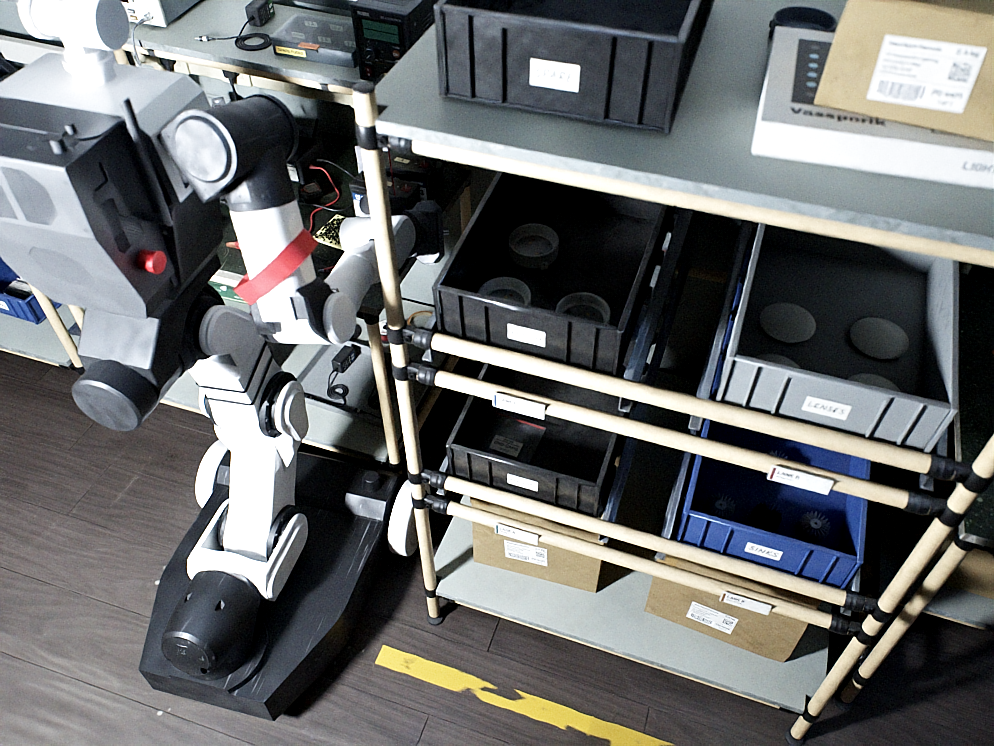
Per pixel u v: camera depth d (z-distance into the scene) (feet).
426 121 3.373
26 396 8.350
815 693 5.618
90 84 3.637
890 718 6.282
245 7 6.160
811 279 4.601
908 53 2.948
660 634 6.068
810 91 3.282
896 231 2.980
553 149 3.244
